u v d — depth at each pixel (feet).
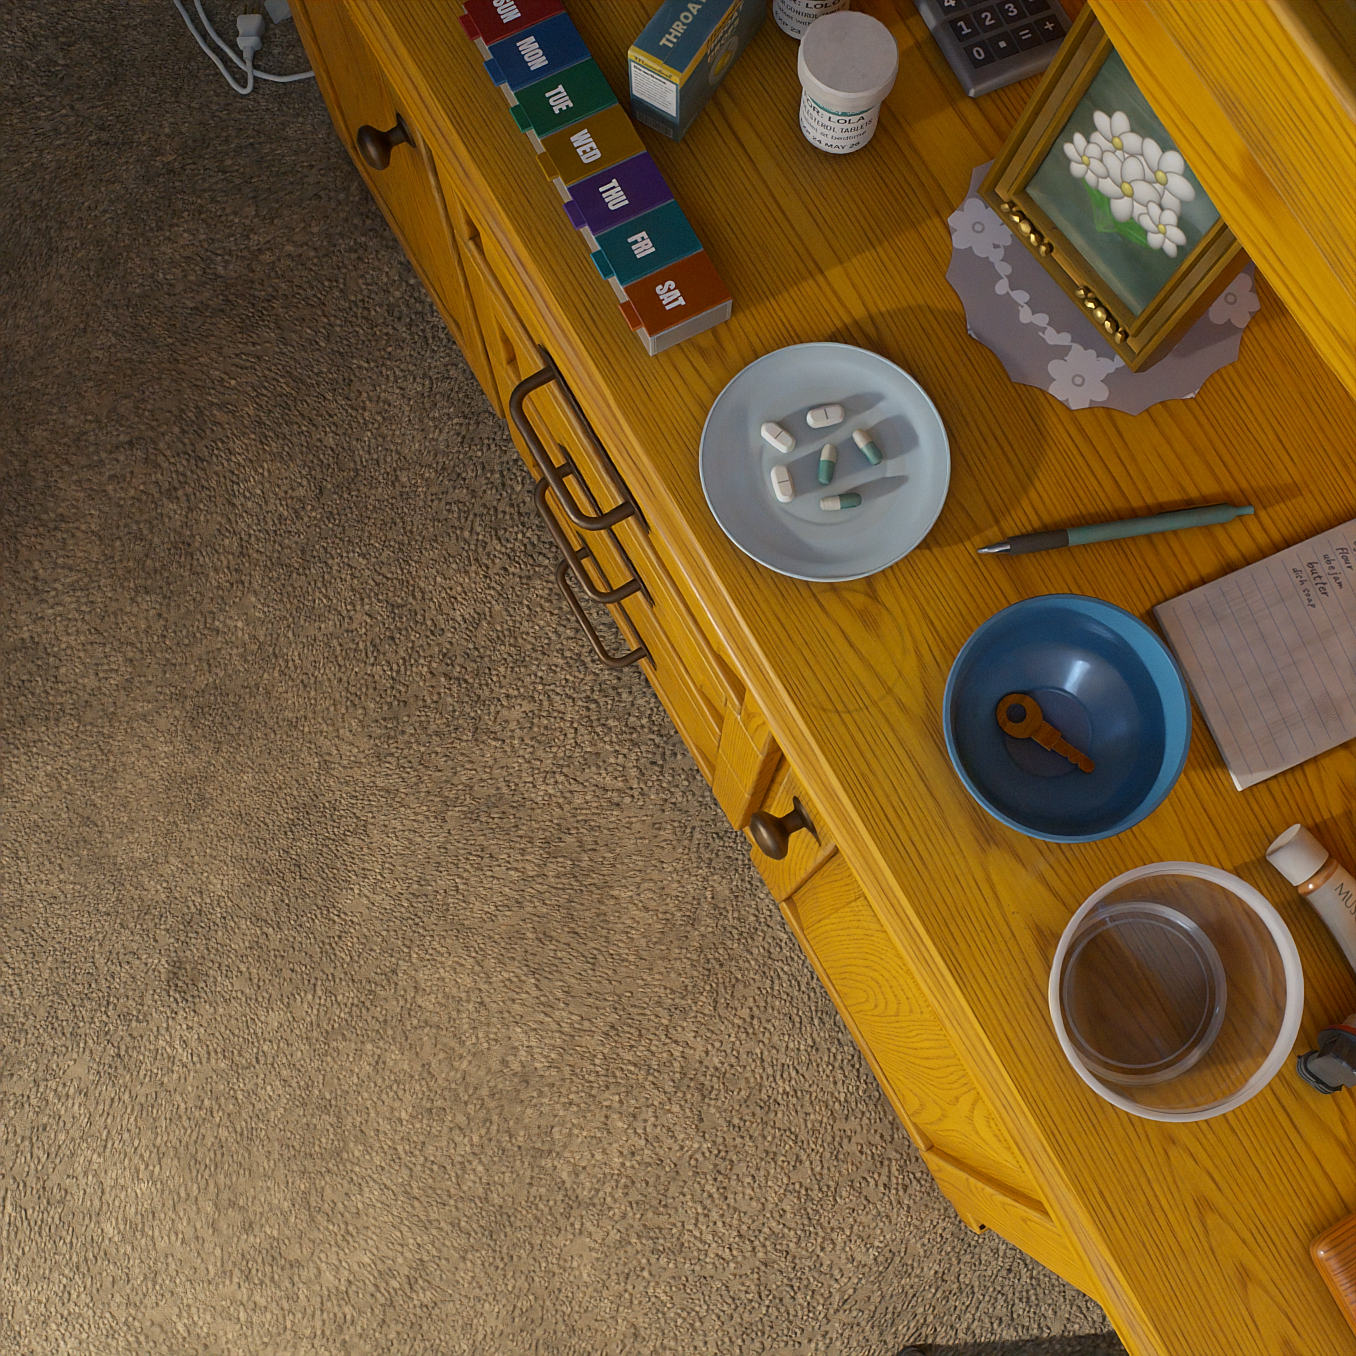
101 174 5.949
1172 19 1.435
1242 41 1.355
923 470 2.910
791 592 2.900
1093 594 2.896
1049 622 2.771
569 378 3.002
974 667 2.773
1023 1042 2.766
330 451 5.757
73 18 6.066
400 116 3.660
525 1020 5.423
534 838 5.524
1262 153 1.419
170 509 5.727
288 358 5.817
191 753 5.581
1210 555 2.906
